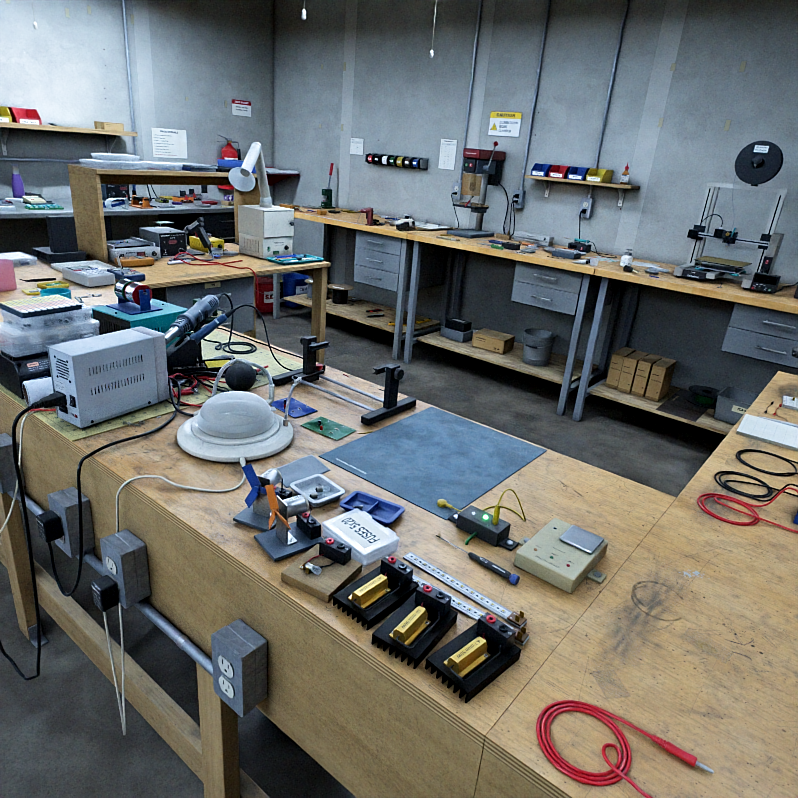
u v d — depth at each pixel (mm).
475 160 3922
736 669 752
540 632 784
